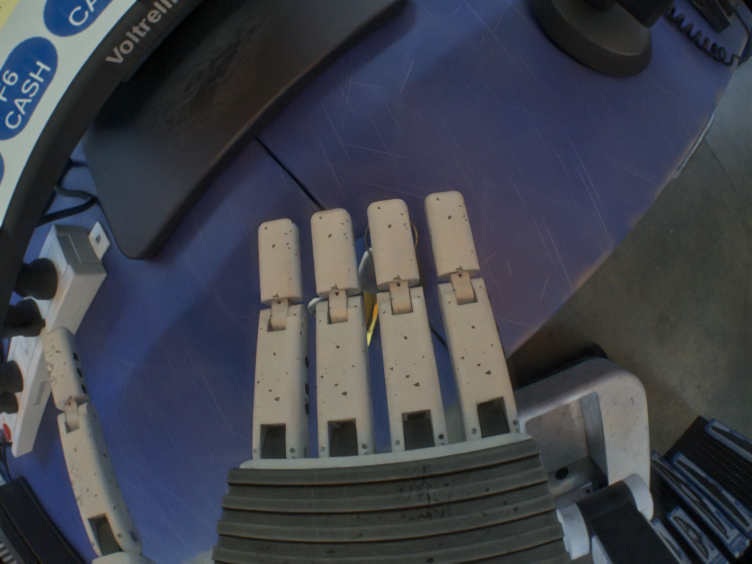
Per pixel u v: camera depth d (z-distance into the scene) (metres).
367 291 0.178
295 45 0.169
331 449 0.089
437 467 0.069
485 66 0.169
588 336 1.089
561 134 0.163
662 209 1.020
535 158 0.167
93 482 0.070
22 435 0.221
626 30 0.129
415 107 0.176
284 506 0.066
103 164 0.194
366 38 0.179
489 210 0.172
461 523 0.057
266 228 0.124
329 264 0.118
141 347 0.209
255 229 0.192
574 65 0.159
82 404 0.089
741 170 0.912
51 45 0.072
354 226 0.183
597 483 0.884
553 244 0.167
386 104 0.178
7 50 0.056
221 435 0.200
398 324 0.107
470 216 0.173
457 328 0.103
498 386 0.091
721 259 0.965
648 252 1.038
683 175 0.991
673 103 0.148
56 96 0.090
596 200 0.162
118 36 0.094
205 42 0.179
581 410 0.895
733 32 0.122
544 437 0.915
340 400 0.096
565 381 0.822
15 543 0.174
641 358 1.051
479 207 0.172
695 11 0.132
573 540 0.477
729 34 0.124
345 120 0.182
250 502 0.067
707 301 0.986
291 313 0.117
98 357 0.218
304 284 0.188
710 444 0.810
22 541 0.189
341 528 0.060
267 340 0.110
